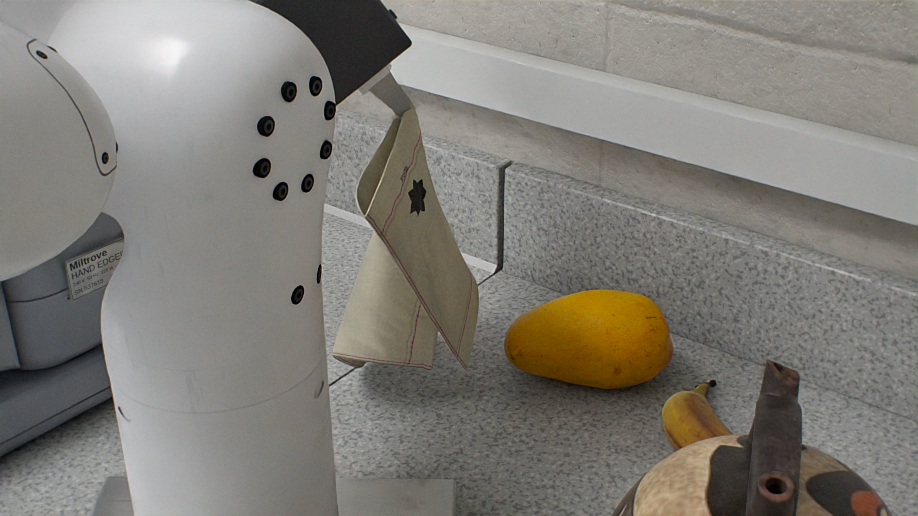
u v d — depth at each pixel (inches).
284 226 17.96
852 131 28.55
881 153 27.39
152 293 17.84
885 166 27.45
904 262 29.20
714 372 31.89
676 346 33.02
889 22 27.09
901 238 29.00
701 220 31.98
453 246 29.07
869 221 29.34
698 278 32.25
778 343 31.50
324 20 23.25
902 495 27.46
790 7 28.40
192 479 19.66
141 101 16.47
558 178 34.36
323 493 21.30
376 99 38.14
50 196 14.29
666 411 28.99
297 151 17.46
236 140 16.54
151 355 18.53
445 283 28.48
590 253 34.24
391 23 23.59
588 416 30.19
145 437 19.58
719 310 32.25
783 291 30.77
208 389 18.74
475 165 35.62
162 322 18.11
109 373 19.72
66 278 28.50
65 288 28.61
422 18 35.61
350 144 38.62
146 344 18.45
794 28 28.55
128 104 16.56
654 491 19.72
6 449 28.37
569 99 32.21
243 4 17.41
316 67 17.61
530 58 33.24
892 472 28.19
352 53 23.67
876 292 29.15
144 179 16.74
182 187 16.62
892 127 28.03
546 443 29.23
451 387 31.33
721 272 31.72
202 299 17.86
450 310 28.76
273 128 16.85
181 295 17.79
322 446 20.91
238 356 18.59
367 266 28.60
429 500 26.29
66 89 14.56
